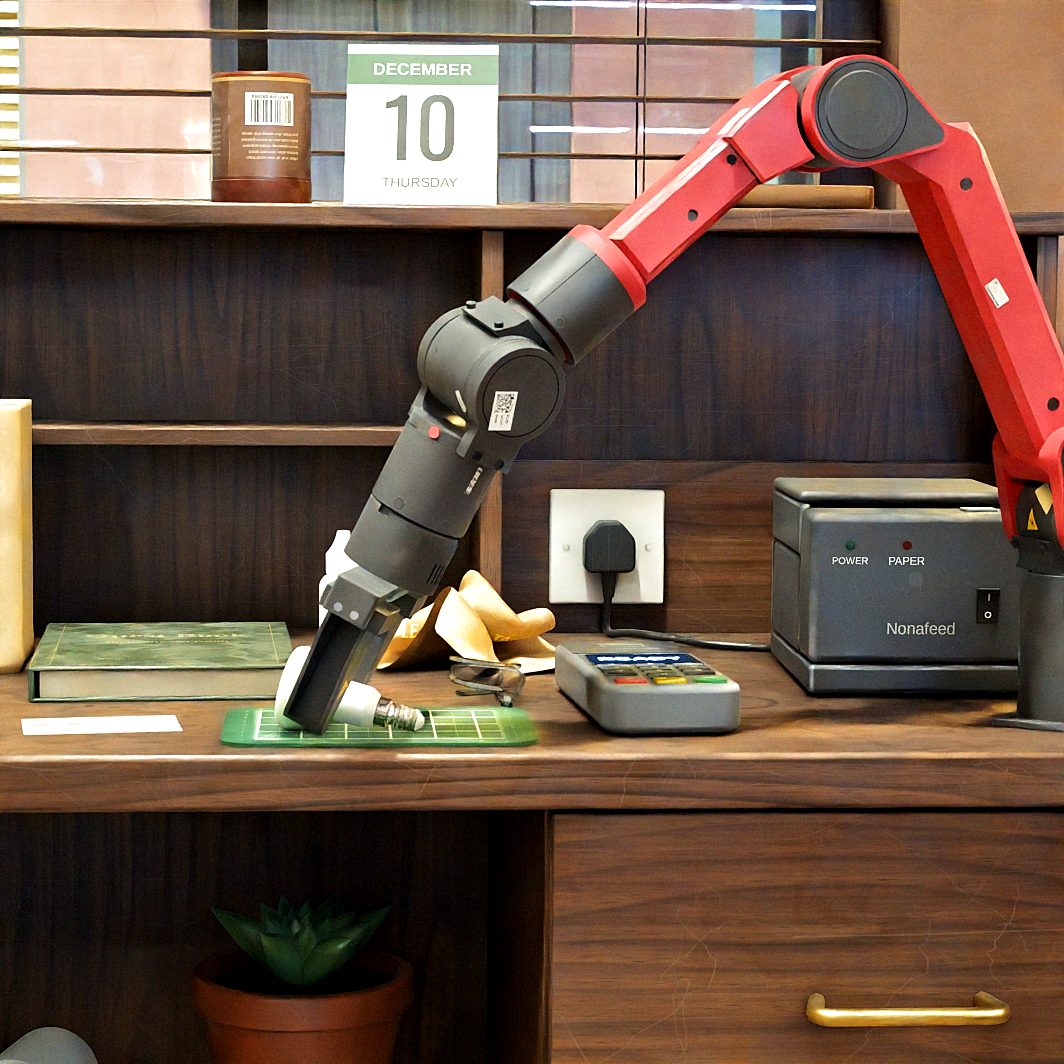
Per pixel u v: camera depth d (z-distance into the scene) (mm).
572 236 1483
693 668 1581
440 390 1480
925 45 2045
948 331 2051
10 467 1748
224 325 2012
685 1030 1493
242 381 2017
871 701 1669
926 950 1499
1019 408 1546
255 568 2030
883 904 1495
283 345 2016
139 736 1513
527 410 1464
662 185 1494
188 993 2044
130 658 1677
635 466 1992
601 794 1470
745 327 2040
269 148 1902
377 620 1451
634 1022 1490
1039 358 1541
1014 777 1485
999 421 1582
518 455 2036
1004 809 1500
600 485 1991
